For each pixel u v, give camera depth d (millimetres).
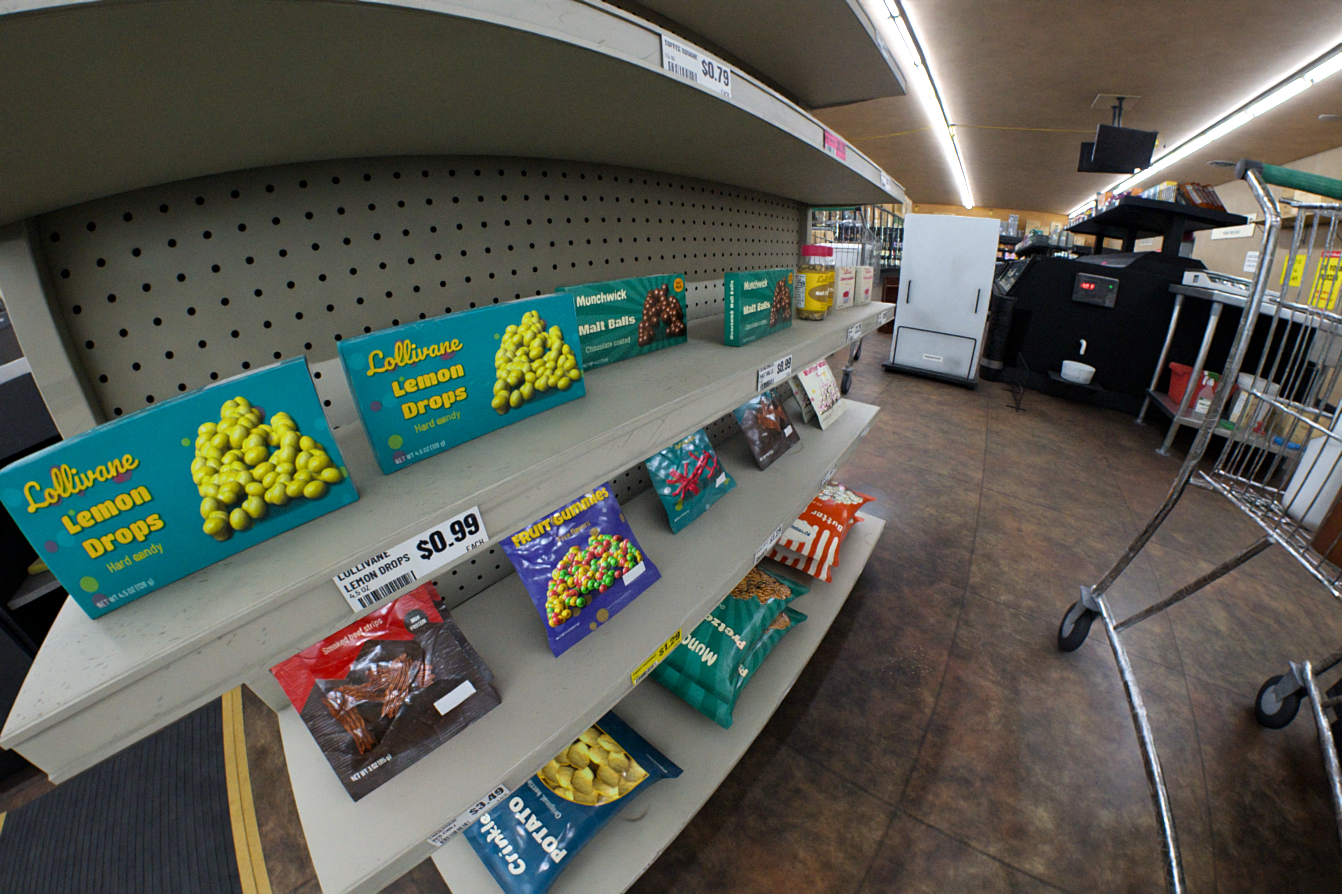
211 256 187
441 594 411
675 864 443
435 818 213
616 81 185
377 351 181
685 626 395
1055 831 352
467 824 229
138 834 301
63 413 126
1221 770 285
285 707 275
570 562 377
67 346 123
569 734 297
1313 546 161
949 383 2263
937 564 950
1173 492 401
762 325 437
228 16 59
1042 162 5422
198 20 54
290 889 333
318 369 270
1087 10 1417
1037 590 801
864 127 5587
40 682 59
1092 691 532
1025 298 1966
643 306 379
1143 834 282
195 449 118
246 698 630
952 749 530
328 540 150
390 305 299
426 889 386
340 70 115
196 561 125
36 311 102
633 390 300
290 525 156
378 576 151
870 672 709
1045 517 1043
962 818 423
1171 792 309
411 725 257
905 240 2114
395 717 254
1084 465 1282
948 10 2048
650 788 455
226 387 123
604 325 354
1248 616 497
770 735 624
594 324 346
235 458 132
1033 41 2076
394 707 256
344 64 111
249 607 113
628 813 425
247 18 64
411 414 204
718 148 344
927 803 461
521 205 357
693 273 578
